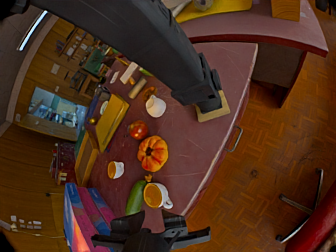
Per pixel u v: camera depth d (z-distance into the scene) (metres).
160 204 0.240
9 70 0.951
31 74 1.814
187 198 0.254
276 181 0.620
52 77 2.381
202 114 0.283
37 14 0.829
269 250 0.426
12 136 1.393
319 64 0.514
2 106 1.092
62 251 0.603
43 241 0.516
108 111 0.569
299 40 0.160
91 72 2.824
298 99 0.645
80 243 0.199
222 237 0.679
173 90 0.161
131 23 0.061
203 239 0.108
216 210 0.795
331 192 0.150
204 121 0.290
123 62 0.656
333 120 0.411
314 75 0.556
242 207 0.697
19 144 1.473
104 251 0.184
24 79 1.676
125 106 0.489
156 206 0.244
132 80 0.522
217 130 0.265
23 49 1.166
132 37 0.073
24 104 1.892
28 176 1.164
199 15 0.411
